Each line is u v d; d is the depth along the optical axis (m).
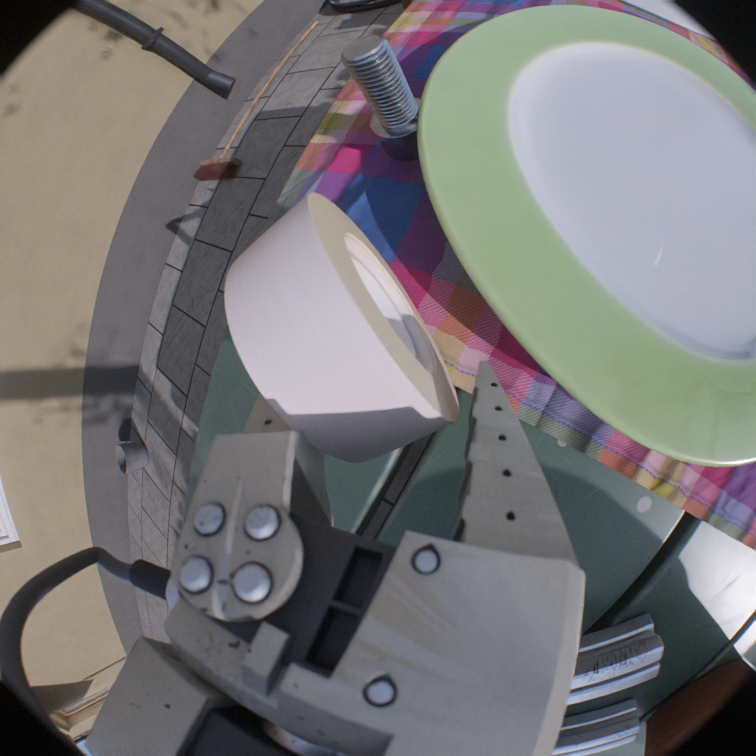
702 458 0.066
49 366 0.952
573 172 0.094
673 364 0.076
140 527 1.646
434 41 0.118
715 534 0.074
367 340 0.056
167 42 0.559
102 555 0.051
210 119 1.092
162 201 1.162
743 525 0.064
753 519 0.061
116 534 1.648
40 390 0.931
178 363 1.307
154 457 1.451
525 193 0.095
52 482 1.081
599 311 0.087
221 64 0.899
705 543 0.076
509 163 0.096
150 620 1.925
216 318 1.185
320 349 0.058
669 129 0.068
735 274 0.065
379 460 0.141
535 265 0.094
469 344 0.124
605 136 0.085
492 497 0.052
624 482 0.098
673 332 0.079
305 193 0.153
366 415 0.065
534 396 0.114
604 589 0.098
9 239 0.543
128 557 1.810
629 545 0.095
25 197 0.526
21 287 0.687
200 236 1.246
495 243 0.097
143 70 0.622
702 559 0.075
